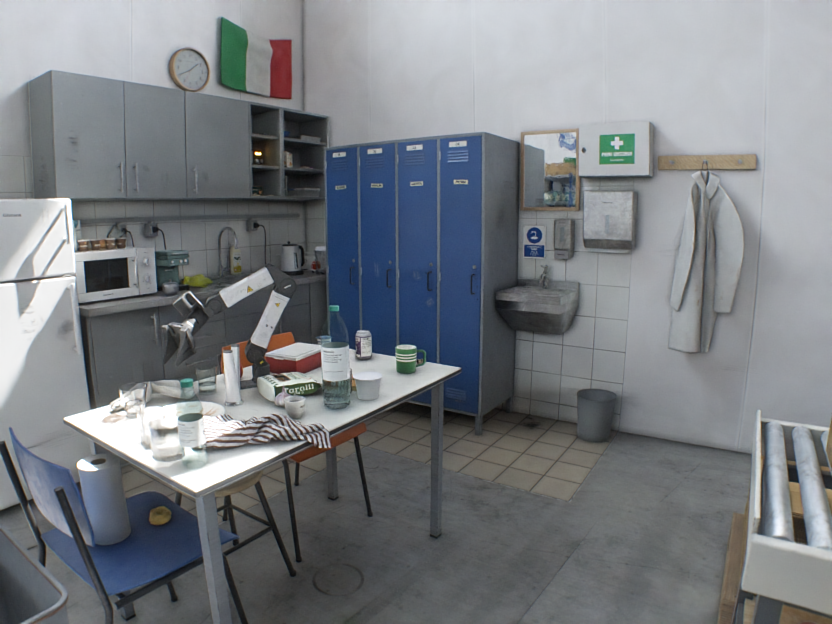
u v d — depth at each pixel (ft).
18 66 8.472
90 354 8.312
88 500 4.375
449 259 10.537
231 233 12.798
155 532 4.704
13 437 3.983
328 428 4.911
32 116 8.651
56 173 8.314
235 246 11.876
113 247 9.022
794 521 4.592
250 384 6.096
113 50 9.855
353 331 12.172
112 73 9.908
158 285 10.131
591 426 10.128
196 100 10.404
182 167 10.326
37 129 8.570
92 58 9.534
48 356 7.680
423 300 11.004
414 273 11.040
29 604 3.522
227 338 10.640
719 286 8.951
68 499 3.568
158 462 4.124
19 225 7.177
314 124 13.845
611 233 9.865
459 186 10.197
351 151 11.535
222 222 12.550
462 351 10.646
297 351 6.752
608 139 9.612
